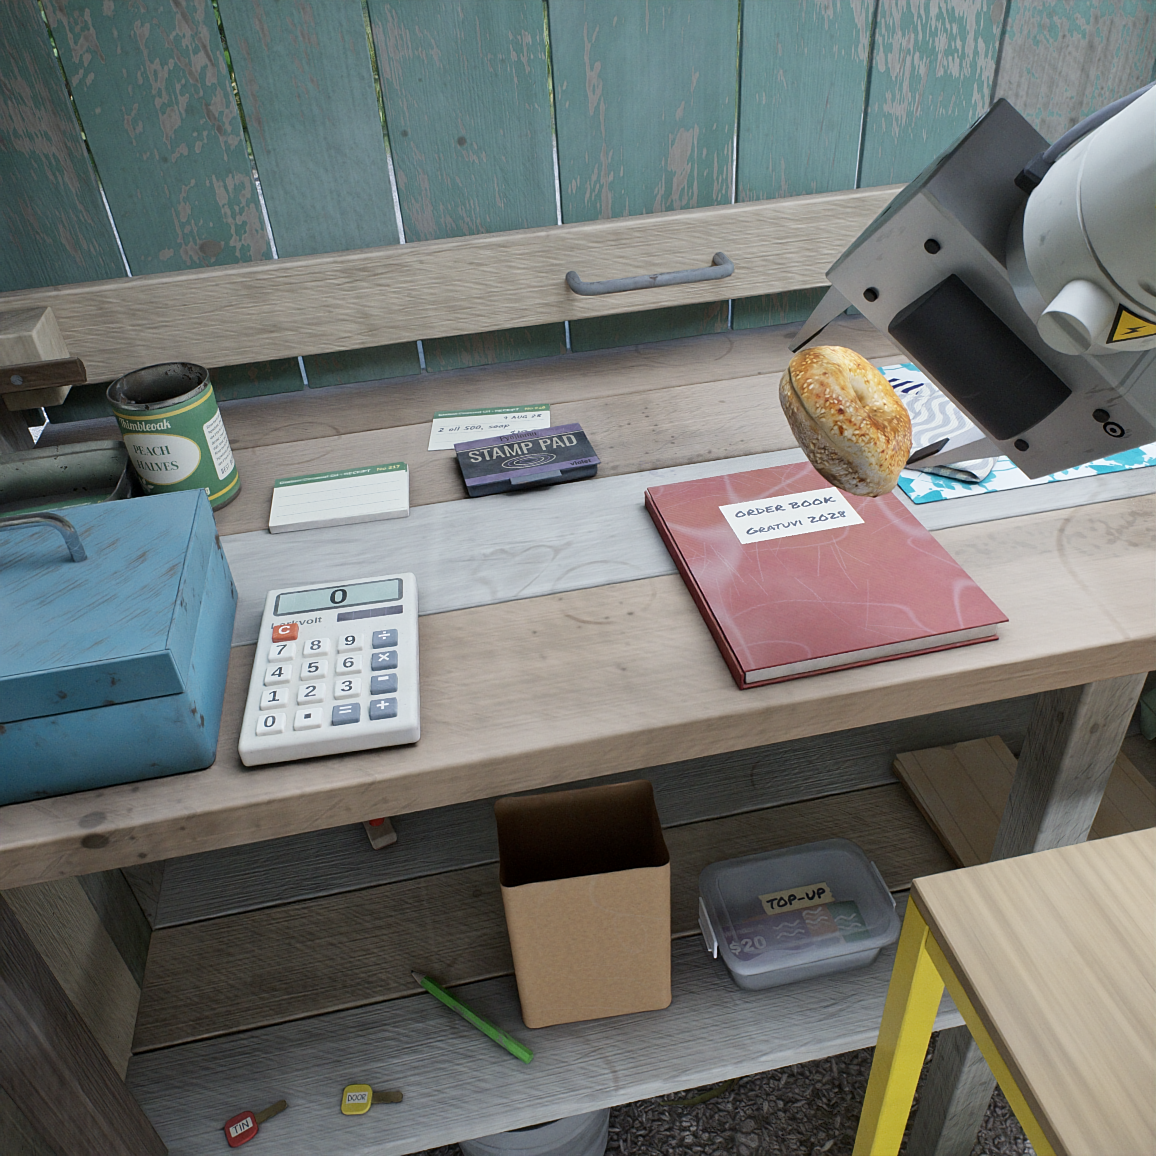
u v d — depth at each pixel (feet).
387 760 1.931
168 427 2.544
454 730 1.986
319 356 3.199
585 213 3.101
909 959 2.349
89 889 3.633
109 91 2.666
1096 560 2.310
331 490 2.726
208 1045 3.171
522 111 2.896
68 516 2.163
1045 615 2.162
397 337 3.136
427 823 3.846
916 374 3.132
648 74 2.904
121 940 3.850
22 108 2.651
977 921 2.159
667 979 3.081
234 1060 3.126
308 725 1.912
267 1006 3.267
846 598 2.166
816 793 3.850
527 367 3.362
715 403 3.069
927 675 2.036
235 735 2.012
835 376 1.640
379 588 2.275
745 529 2.403
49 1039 2.309
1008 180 1.192
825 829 3.710
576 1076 3.020
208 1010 3.268
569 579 2.373
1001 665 2.056
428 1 2.692
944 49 3.026
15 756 1.828
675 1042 3.087
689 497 2.537
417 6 2.693
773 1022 3.120
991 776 3.794
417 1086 3.025
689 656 2.123
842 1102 4.360
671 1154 4.230
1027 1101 1.892
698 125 3.014
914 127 3.145
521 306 3.157
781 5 2.868
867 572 2.237
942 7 2.955
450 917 3.499
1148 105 0.963
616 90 2.913
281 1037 3.178
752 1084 4.446
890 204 1.397
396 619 2.180
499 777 1.957
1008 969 2.065
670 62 2.897
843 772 3.928
